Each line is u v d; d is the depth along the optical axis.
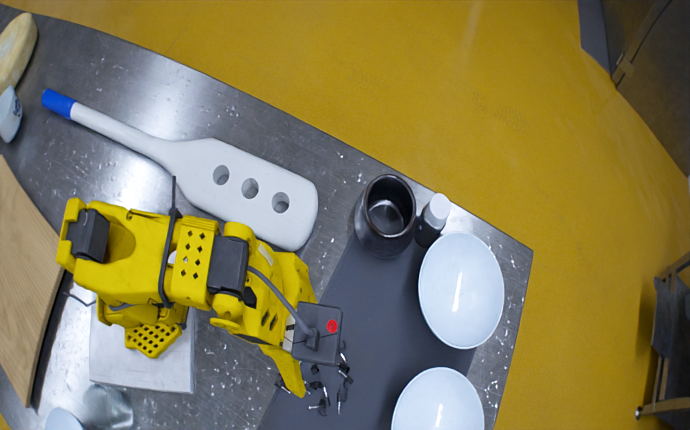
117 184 0.591
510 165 1.629
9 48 0.607
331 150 0.618
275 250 0.572
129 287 0.291
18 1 1.974
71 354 0.511
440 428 0.498
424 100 1.694
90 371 0.494
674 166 1.739
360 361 0.531
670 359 1.154
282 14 1.799
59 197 0.581
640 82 1.622
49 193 0.582
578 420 1.333
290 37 1.761
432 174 1.599
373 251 0.539
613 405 1.342
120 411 0.496
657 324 1.201
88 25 1.797
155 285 0.295
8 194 0.546
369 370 0.528
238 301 0.306
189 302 0.298
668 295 1.239
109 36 0.678
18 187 0.551
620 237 1.565
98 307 0.439
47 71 0.660
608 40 1.872
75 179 0.591
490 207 1.571
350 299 0.553
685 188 1.702
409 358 0.534
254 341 0.344
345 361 0.526
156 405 0.504
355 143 1.622
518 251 0.586
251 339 0.336
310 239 0.579
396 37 1.785
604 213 1.594
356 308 0.550
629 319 1.453
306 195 0.569
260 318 0.321
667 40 1.264
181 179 0.569
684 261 1.211
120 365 0.501
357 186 0.604
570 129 1.707
